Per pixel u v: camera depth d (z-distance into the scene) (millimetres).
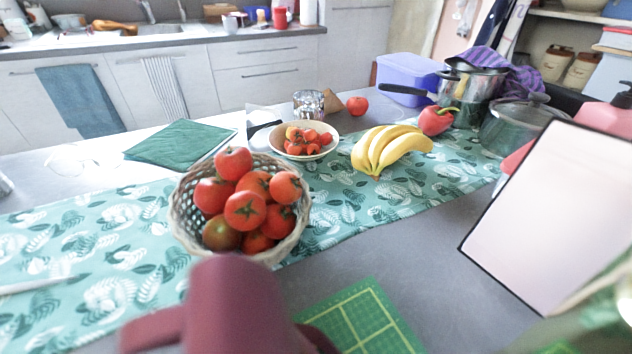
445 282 368
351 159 568
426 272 380
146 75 1410
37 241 408
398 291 357
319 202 487
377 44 2075
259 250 361
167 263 383
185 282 360
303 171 559
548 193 312
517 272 347
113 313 327
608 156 268
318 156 536
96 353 294
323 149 603
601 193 278
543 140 308
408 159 602
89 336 307
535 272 329
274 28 1680
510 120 565
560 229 305
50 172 542
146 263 382
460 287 363
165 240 414
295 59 1792
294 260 391
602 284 172
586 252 289
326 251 405
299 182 391
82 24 1481
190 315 130
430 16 1729
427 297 351
